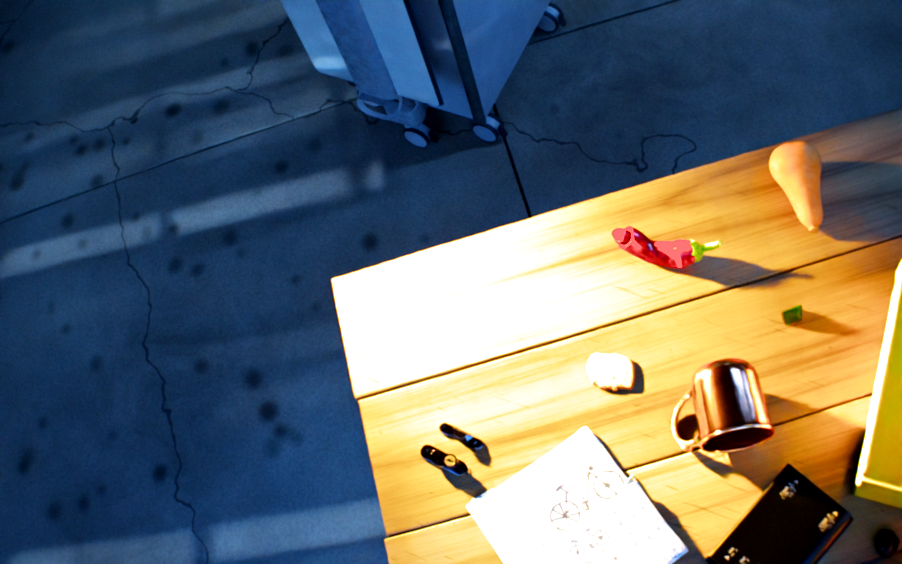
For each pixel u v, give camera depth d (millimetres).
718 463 1036
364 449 1975
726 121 2135
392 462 1116
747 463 1029
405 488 1099
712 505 1018
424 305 1197
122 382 2167
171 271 2273
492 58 2069
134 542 1988
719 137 2120
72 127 2561
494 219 2148
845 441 1015
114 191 2423
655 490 1038
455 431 1099
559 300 1162
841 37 2171
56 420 2161
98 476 2074
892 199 1126
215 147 2412
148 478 2047
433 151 2263
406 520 1083
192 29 2623
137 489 2041
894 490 900
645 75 2234
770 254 1130
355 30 1807
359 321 1206
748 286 1119
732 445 1038
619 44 2290
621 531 1013
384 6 1706
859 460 989
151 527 1995
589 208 1208
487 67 2061
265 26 2565
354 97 2388
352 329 1203
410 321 1191
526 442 1094
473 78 2000
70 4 2800
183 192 2371
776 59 2180
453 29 1845
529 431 1099
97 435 2120
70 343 2246
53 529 2040
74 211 2425
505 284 1186
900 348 1043
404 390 1153
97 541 2006
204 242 2289
